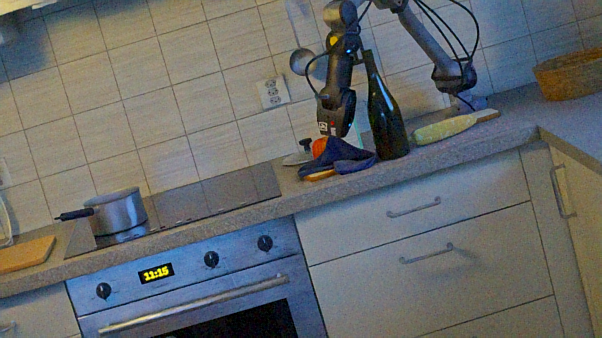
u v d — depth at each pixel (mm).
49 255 3681
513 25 4122
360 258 3592
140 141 4096
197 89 4084
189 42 4059
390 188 3568
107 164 4100
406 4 3793
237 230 3556
